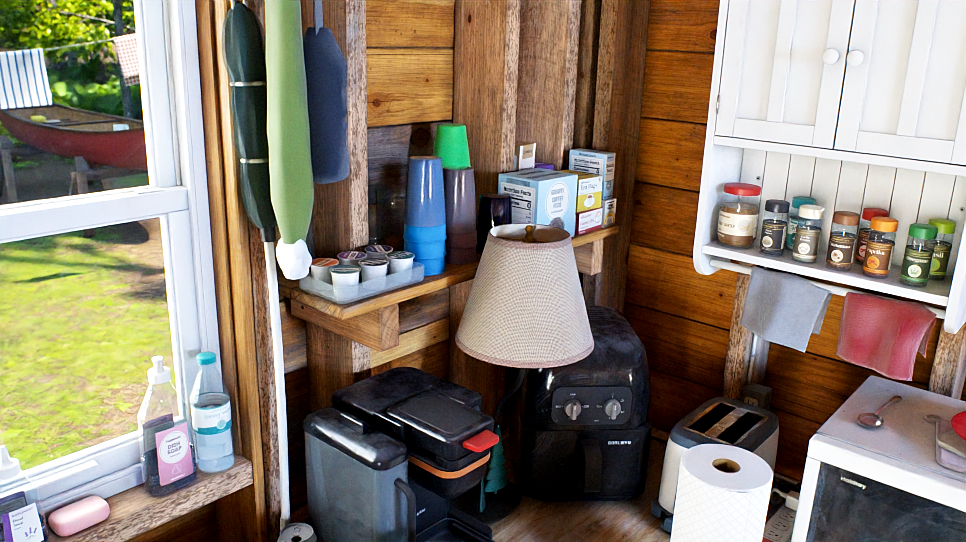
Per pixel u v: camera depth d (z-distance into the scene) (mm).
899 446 1243
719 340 1927
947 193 1388
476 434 1255
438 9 1639
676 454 1498
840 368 1740
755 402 1731
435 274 1412
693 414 1583
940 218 1404
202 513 1463
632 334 1573
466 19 1656
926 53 1234
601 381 1518
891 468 1189
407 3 1571
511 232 1428
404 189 1678
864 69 1301
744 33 1425
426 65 1649
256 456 1340
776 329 1527
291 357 1544
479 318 1333
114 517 1169
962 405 1391
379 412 1300
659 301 2017
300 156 1112
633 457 1566
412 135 1662
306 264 1180
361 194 1393
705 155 1523
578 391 1512
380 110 1581
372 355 1714
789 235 1545
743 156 1629
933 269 1377
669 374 2044
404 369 1468
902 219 1448
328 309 1256
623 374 1521
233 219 1219
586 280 1973
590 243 1774
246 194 1185
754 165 1617
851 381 1729
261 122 1155
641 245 2031
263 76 1146
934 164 1260
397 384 1405
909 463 1200
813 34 1350
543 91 1830
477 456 1274
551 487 1575
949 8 1205
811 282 1488
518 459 1592
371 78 1545
